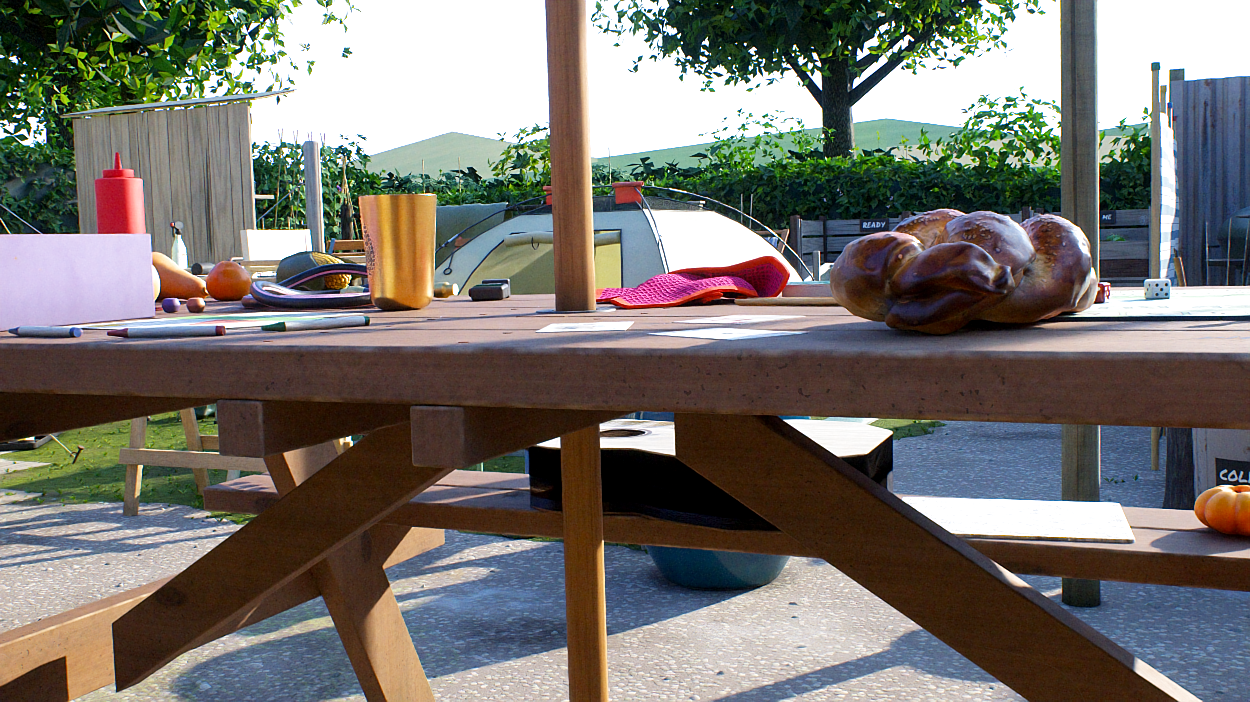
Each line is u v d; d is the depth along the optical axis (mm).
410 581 3071
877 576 1045
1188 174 6199
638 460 1674
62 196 11867
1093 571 1442
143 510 4029
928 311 750
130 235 1260
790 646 2497
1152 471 4162
